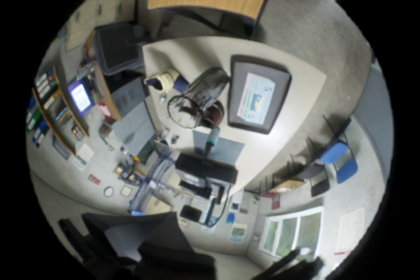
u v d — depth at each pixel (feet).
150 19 2.086
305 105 0.795
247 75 0.841
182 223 8.385
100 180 4.117
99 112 3.730
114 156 5.431
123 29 0.997
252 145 1.492
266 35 1.987
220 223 8.651
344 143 1.767
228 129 1.424
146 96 5.134
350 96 1.414
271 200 7.921
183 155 2.333
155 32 2.621
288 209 5.020
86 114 2.875
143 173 9.018
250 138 1.409
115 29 0.815
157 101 1.450
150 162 10.030
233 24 2.049
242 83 0.916
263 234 5.983
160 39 2.883
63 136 1.527
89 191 3.027
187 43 0.759
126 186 6.700
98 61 0.944
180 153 2.363
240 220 8.824
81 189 2.416
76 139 2.414
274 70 0.702
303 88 0.695
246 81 0.884
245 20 0.522
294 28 1.332
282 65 0.652
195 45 0.763
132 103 4.268
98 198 3.663
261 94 0.911
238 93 1.006
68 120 1.567
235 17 1.825
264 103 0.963
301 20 0.941
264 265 2.761
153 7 0.373
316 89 0.622
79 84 1.739
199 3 0.366
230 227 8.305
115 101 3.247
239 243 6.879
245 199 10.541
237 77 0.889
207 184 2.449
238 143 1.544
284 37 1.765
